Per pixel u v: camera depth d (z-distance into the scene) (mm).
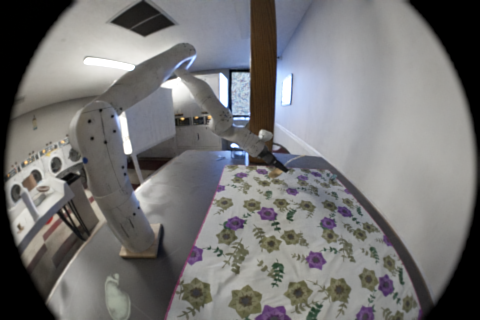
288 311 147
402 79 176
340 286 166
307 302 156
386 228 263
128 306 112
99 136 130
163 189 499
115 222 179
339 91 626
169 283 190
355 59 398
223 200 454
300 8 647
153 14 602
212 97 389
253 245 295
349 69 475
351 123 563
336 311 120
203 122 2829
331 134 787
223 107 396
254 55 508
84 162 114
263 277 219
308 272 216
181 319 127
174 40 1323
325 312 126
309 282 195
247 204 437
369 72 339
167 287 180
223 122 389
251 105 624
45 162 802
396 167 285
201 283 202
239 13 824
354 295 134
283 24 1025
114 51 948
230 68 3158
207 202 443
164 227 327
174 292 174
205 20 969
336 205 410
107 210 164
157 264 223
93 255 174
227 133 464
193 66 2764
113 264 182
